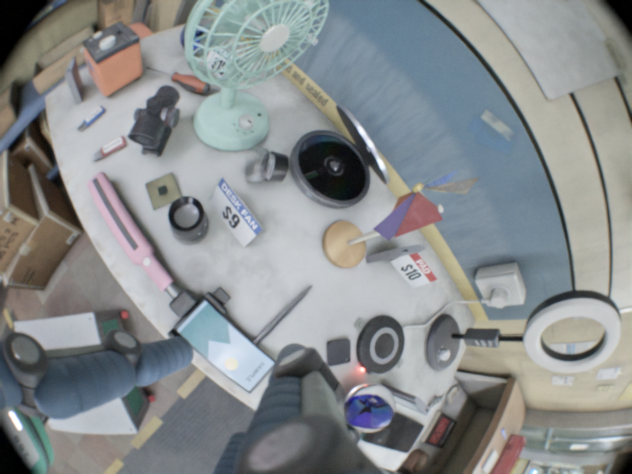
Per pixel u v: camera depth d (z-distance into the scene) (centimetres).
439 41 17.7
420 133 29.5
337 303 31.3
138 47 15.7
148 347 6.2
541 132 16.9
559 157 16.8
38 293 45.3
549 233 24.0
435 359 36.9
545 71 11.3
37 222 33.9
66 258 60.0
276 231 29.2
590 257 19.0
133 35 13.5
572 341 29.8
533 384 49.3
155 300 20.4
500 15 9.9
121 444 49.5
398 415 31.3
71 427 23.9
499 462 41.5
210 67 27.7
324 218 33.1
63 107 13.5
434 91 23.5
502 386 57.1
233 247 26.1
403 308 37.1
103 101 18.2
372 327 32.1
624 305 14.3
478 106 21.1
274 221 29.3
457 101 22.5
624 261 13.2
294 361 5.5
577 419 32.6
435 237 41.7
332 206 32.3
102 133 18.5
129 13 27.6
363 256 33.5
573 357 18.9
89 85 16.2
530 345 24.5
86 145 17.0
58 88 11.7
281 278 28.3
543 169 19.8
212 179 26.2
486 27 12.4
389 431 29.8
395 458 30.1
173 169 23.8
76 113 15.4
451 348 39.6
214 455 73.8
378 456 28.7
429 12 15.1
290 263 29.2
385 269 36.7
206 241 24.6
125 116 20.5
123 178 20.2
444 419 67.4
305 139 32.2
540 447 97.3
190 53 12.1
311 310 29.3
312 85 34.0
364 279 34.3
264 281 27.1
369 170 36.5
